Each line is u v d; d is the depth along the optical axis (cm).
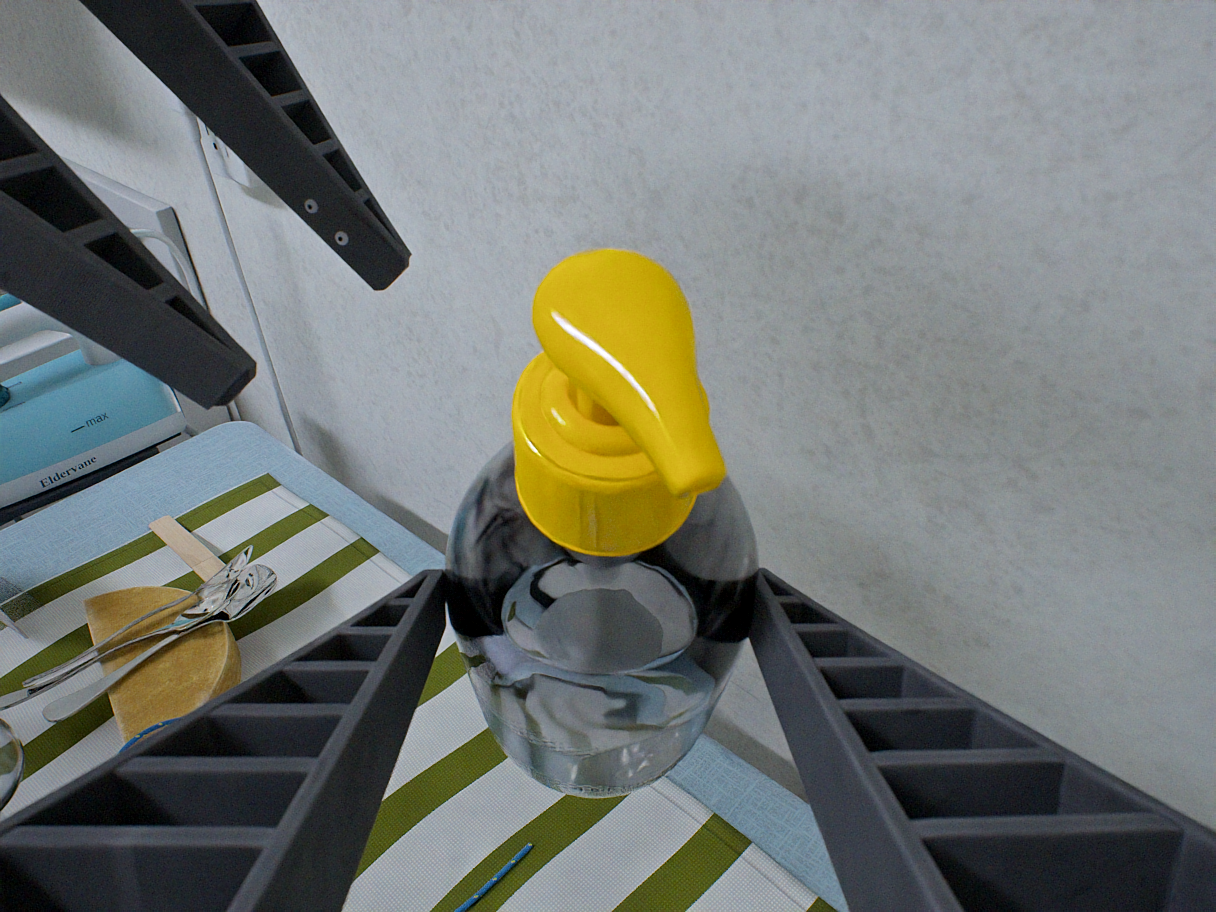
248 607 50.2
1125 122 26.8
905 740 11.0
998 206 30.8
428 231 56.2
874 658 12.4
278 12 55.7
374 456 80.2
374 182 57.8
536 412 11.6
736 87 35.7
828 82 32.9
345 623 13.7
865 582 44.6
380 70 51.4
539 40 41.8
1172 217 27.2
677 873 39.3
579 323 9.8
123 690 45.3
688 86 37.3
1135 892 8.5
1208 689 34.3
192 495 63.7
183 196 81.4
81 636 52.4
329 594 54.8
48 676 46.0
